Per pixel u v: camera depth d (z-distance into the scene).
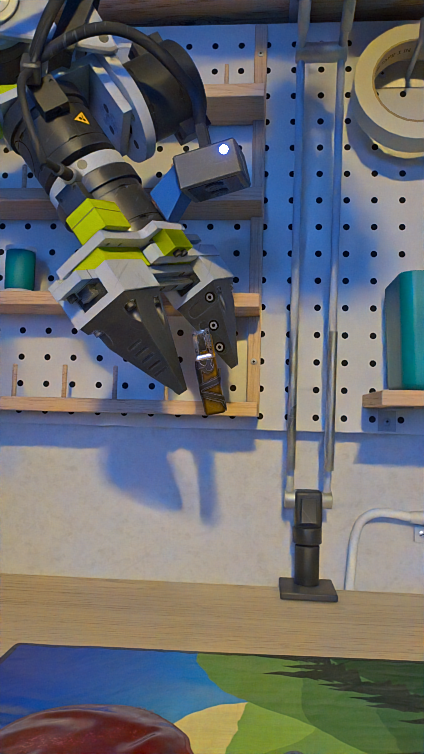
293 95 0.596
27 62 0.389
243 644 0.418
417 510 0.581
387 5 0.589
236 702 0.330
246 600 0.519
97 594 0.525
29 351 0.600
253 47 0.603
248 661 0.386
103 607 0.490
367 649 0.415
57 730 0.281
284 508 0.591
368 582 0.580
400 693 0.347
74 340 0.597
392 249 0.578
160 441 0.605
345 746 0.288
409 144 0.540
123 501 0.604
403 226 0.579
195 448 0.602
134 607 0.492
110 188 0.406
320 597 0.520
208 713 0.317
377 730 0.304
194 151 0.397
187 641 0.420
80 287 0.343
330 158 0.589
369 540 0.583
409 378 0.490
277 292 0.584
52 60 0.416
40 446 0.615
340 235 0.583
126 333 0.359
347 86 0.593
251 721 0.310
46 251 0.605
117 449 0.608
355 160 0.587
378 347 0.573
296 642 0.424
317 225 0.586
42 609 0.481
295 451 0.594
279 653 0.403
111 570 0.601
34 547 0.608
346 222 0.584
